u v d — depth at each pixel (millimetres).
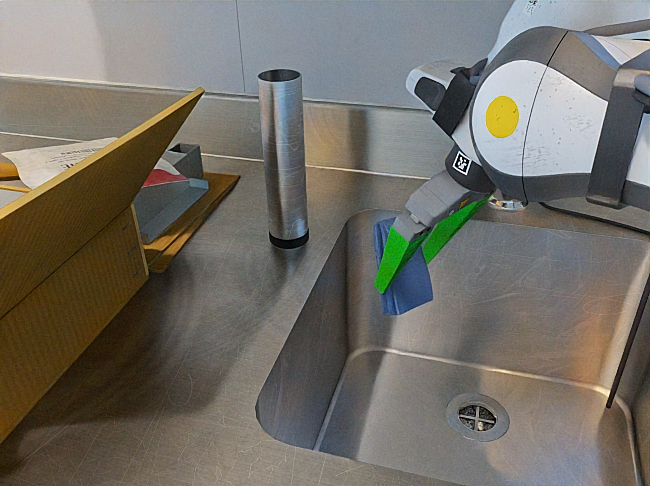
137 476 468
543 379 882
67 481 465
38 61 990
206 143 958
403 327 912
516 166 343
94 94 968
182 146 872
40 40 967
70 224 460
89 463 479
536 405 842
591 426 809
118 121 983
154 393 540
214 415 517
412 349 930
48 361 540
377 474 465
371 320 918
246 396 535
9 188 670
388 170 893
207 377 555
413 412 836
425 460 769
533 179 341
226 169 925
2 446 495
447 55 802
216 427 506
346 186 869
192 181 850
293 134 651
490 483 740
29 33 966
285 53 863
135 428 507
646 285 723
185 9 871
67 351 564
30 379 521
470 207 604
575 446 783
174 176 717
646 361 781
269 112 636
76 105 990
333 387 855
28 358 515
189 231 766
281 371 597
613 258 757
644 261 745
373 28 810
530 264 795
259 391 539
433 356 924
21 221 362
